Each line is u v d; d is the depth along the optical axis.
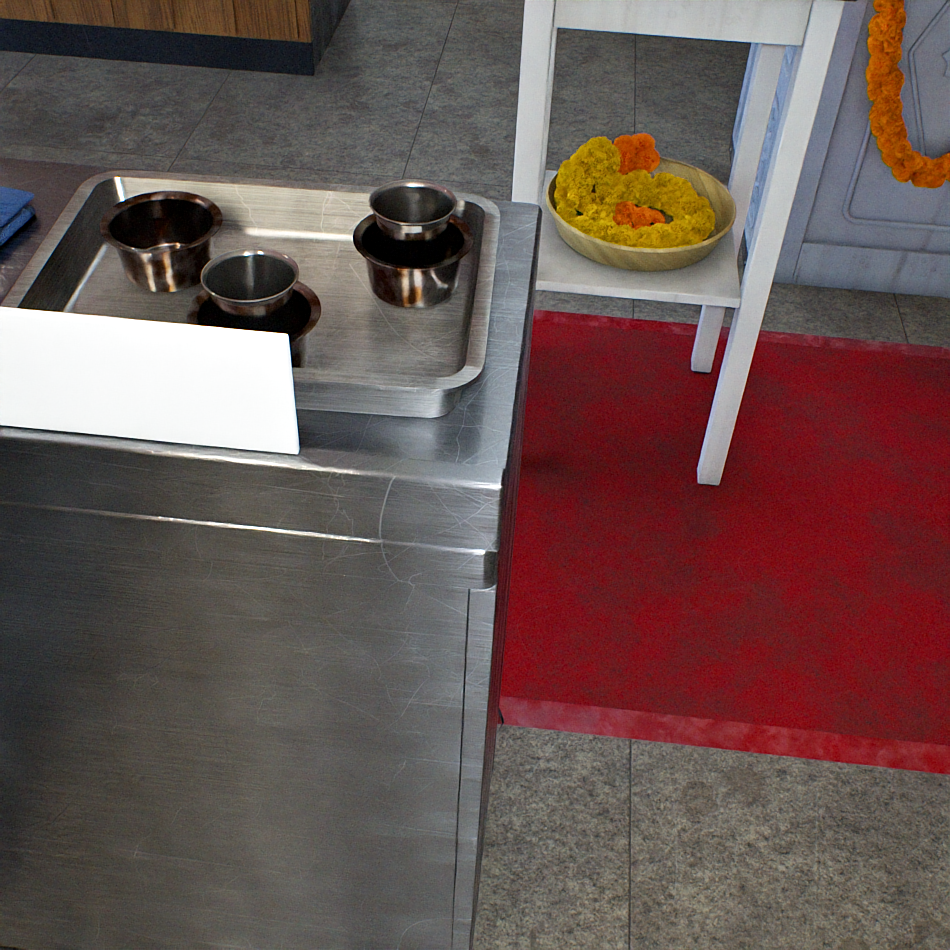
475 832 0.968
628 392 2.262
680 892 1.497
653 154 1.948
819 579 1.910
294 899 1.098
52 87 3.185
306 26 3.198
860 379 2.320
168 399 0.668
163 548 0.750
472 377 0.776
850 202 2.434
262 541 0.734
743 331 1.822
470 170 2.917
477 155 2.978
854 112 2.300
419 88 3.263
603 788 1.607
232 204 0.969
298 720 0.880
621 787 1.609
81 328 0.638
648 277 1.822
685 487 2.064
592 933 1.452
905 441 2.181
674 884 1.505
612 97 3.264
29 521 0.746
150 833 1.037
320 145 2.988
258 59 3.280
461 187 2.851
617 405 2.231
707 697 1.724
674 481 2.075
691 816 1.579
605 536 1.966
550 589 1.872
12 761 0.973
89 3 3.221
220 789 0.967
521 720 1.684
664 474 2.088
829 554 1.953
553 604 1.849
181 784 0.968
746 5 1.476
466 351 0.826
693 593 1.877
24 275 0.848
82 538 0.752
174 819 1.013
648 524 1.991
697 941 1.449
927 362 2.371
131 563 0.769
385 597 0.764
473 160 2.957
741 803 1.597
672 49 3.532
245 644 0.819
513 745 1.654
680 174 1.991
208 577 0.770
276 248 0.968
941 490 2.082
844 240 2.503
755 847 1.548
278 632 0.804
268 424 0.673
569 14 1.509
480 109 3.178
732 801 1.599
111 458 0.696
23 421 0.694
